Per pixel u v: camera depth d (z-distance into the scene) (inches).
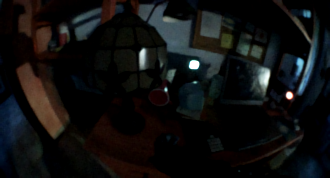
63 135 28.27
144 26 6.21
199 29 21.76
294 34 11.01
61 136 27.32
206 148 10.20
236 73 15.61
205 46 23.44
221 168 3.30
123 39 5.30
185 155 4.74
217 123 13.95
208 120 14.48
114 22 5.67
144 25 6.23
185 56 25.34
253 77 15.72
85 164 22.41
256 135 10.44
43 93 20.76
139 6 20.38
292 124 10.74
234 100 16.58
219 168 3.34
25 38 9.51
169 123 13.01
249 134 10.82
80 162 22.16
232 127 12.28
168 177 11.97
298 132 8.56
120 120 11.91
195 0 18.91
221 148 9.49
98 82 5.60
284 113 15.38
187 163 4.42
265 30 18.73
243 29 20.10
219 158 8.84
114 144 9.38
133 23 5.99
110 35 5.19
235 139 10.37
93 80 5.63
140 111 14.82
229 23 20.05
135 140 10.45
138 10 20.15
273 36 19.06
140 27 6.06
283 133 9.91
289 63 21.31
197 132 12.40
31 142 14.23
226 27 20.66
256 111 15.55
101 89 5.80
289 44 16.33
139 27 6.01
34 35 11.90
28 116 12.39
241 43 21.82
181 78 23.01
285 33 14.75
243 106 16.95
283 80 24.78
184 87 16.15
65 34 17.02
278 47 20.10
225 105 16.64
